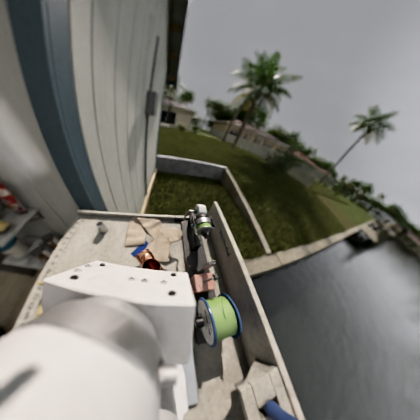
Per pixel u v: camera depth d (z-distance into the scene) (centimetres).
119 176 71.9
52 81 12.0
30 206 33.8
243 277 25.3
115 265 10.5
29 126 16.4
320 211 375.7
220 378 13.1
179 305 6.1
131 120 70.3
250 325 19.3
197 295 27.8
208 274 28.3
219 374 13.8
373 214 3556.2
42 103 14.0
